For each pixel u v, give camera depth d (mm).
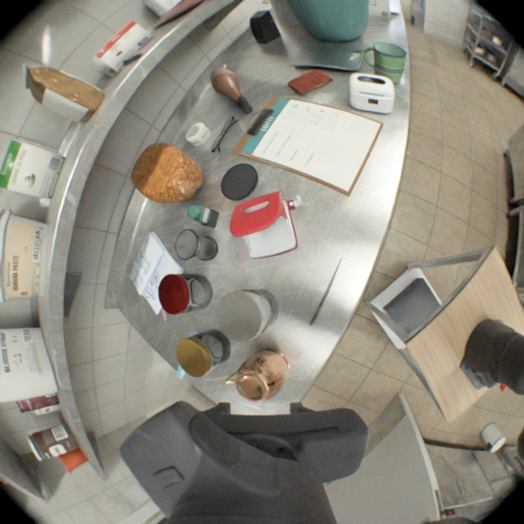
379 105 291
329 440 97
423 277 835
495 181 639
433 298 728
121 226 552
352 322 1115
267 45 456
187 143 537
